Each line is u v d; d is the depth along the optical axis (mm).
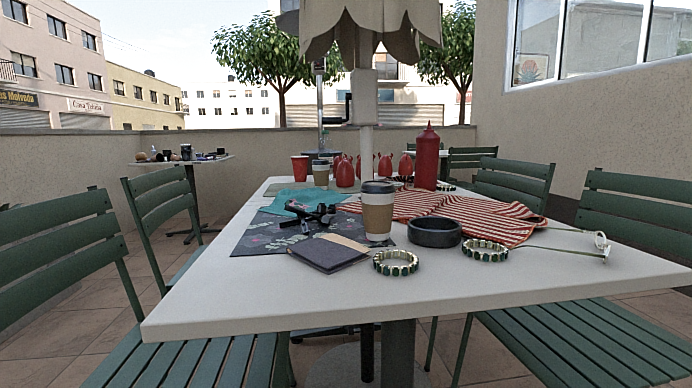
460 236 539
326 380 1091
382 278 422
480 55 3679
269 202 913
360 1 683
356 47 1052
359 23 691
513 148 3169
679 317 1491
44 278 580
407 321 615
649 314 1527
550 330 768
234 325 337
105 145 2739
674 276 417
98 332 1466
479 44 3686
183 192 1321
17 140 1867
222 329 336
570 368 631
